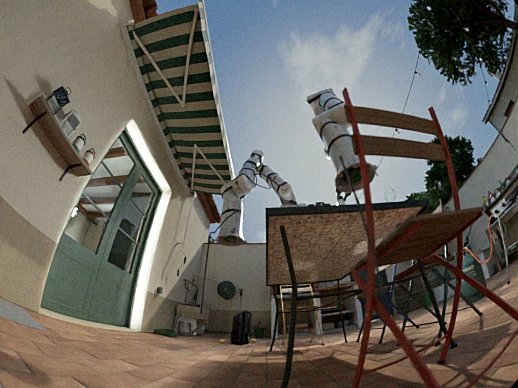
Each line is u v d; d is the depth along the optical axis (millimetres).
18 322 250
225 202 1141
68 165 1032
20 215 590
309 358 1003
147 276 2112
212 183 3338
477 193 2160
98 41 1053
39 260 695
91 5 751
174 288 2754
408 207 710
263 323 3309
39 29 396
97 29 974
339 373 580
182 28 1396
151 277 2158
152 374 503
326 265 1384
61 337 443
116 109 1569
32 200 699
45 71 627
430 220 280
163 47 1554
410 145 444
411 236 336
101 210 1636
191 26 1386
